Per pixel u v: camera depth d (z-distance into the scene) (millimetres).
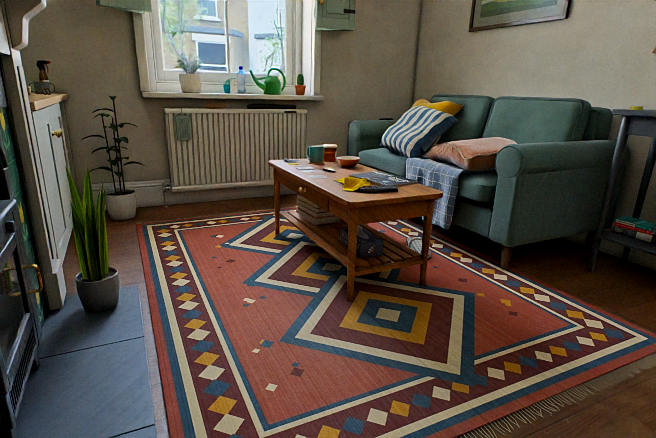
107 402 1159
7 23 1346
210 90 3204
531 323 1622
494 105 2700
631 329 1602
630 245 1945
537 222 2018
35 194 1491
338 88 3465
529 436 1094
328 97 3448
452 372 1324
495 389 1254
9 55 1355
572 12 2440
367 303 1736
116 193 2742
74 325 1520
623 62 2227
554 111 2314
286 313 1642
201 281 1890
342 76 3451
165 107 2931
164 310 1639
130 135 2883
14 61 1376
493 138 2361
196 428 1081
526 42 2725
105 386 1219
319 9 2983
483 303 1765
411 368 1337
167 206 3043
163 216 2826
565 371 1346
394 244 2006
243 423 1101
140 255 2174
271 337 1481
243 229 2595
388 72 3630
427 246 1850
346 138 3628
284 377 1279
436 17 3438
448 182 2230
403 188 1820
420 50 3657
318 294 1800
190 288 1822
